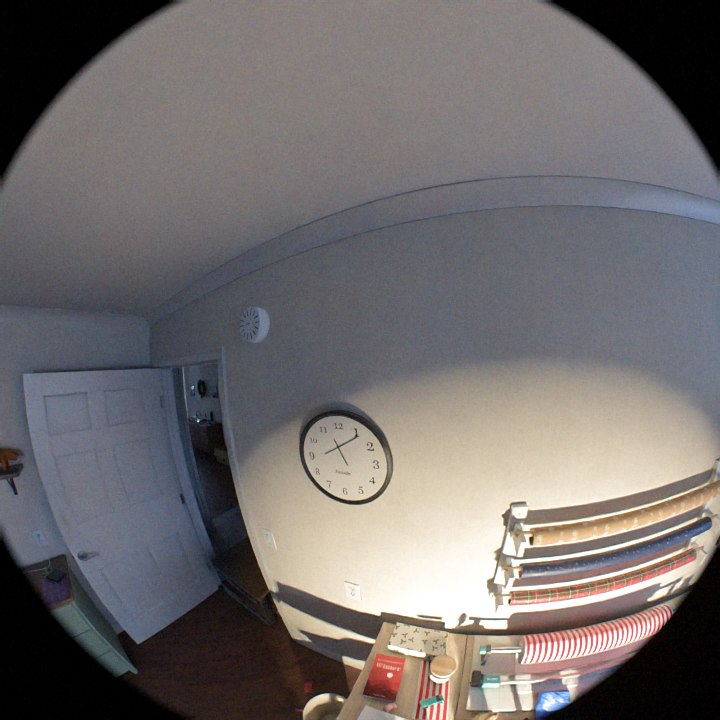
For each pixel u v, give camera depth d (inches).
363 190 19.41
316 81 7.63
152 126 6.84
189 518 48.80
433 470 21.48
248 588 39.14
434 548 21.08
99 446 30.03
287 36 4.32
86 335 33.53
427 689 9.54
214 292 35.70
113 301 32.66
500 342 19.02
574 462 15.61
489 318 19.38
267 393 30.10
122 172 8.99
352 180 17.83
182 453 52.60
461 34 4.01
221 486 122.08
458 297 20.48
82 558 15.65
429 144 13.27
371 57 6.19
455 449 20.66
